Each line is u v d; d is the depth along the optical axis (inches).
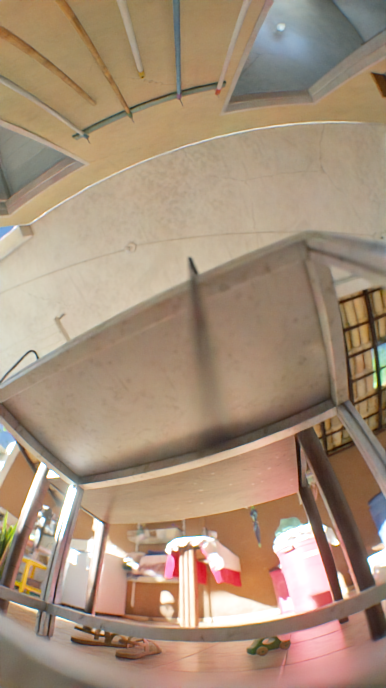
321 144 69.65
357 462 107.93
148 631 9.69
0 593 9.26
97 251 91.67
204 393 3.37
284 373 21.46
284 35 34.42
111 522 40.25
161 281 98.96
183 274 97.83
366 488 92.46
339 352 18.84
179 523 118.00
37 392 22.02
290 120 62.05
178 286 17.53
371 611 6.53
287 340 19.84
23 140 55.39
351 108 46.56
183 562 63.03
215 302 18.17
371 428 123.41
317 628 14.42
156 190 81.29
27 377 19.31
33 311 102.51
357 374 117.82
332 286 16.08
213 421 2.84
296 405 23.49
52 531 84.06
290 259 15.20
